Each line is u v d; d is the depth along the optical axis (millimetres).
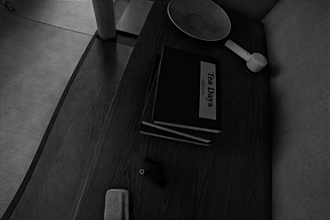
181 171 423
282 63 552
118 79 1042
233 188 431
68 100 932
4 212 691
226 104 521
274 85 570
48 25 1086
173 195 397
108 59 1079
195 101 403
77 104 936
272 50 626
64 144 844
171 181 409
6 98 861
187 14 617
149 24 578
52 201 738
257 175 457
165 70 417
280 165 448
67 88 956
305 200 355
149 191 390
